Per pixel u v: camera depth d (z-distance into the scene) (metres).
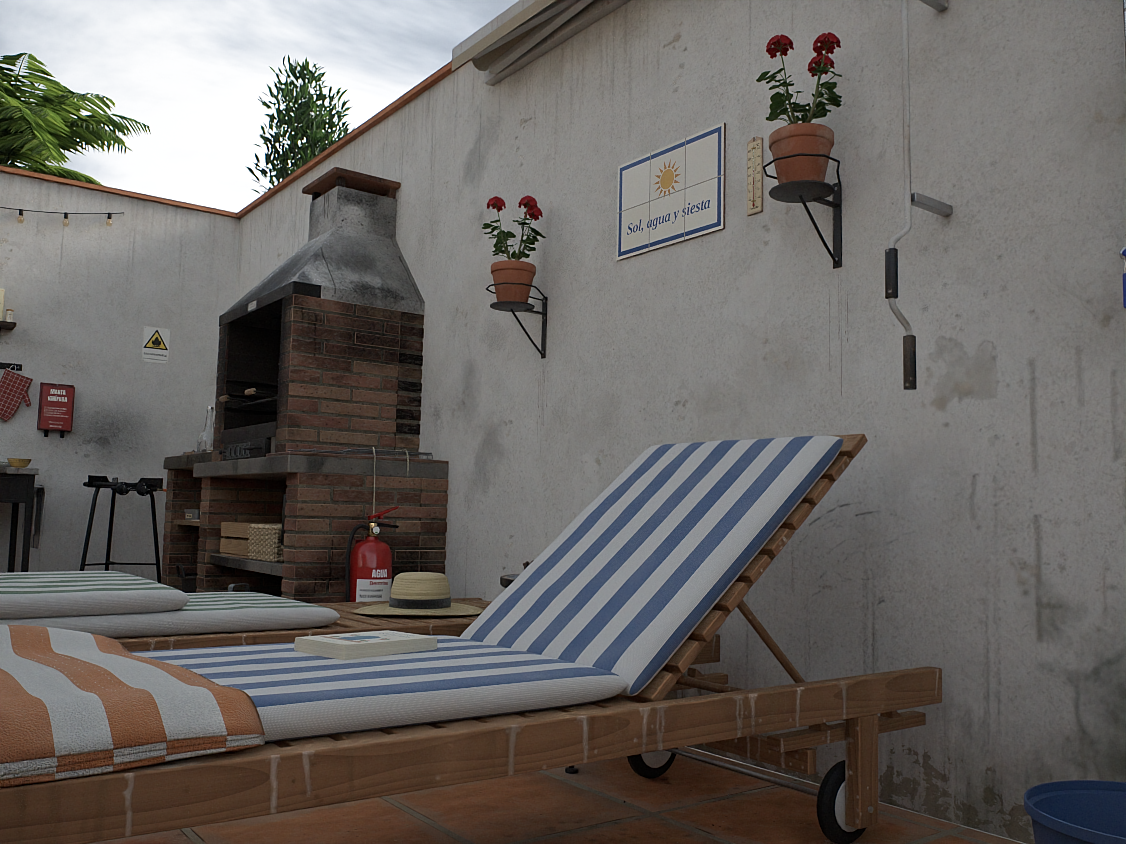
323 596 3.399
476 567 3.519
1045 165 1.930
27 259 5.286
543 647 1.767
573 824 1.926
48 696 1.106
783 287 2.456
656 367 2.819
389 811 1.981
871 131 2.274
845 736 1.833
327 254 3.895
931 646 2.054
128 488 4.939
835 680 1.794
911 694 1.904
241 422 4.271
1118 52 1.829
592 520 2.115
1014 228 1.973
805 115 2.308
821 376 2.340
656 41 2.926
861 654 2.191
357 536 3.485
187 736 1.101
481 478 3.536
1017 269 1.962
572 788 2.183
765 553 1.770
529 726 1.368
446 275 3.857
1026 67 1.976
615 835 1.865
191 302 5.806
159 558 5.162
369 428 3.802
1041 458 1.894
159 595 2.189
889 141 2.232
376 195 4.203
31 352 5.272
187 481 4.894
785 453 1.915
